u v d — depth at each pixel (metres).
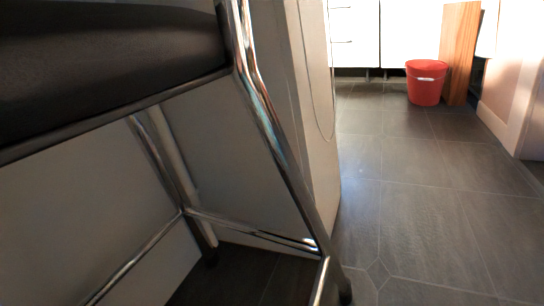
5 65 0.054
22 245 0.252
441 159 0.780
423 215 0.572
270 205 0.440
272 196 0.428
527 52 0.693
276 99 0.337
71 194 0.291
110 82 0.075
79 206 0.299
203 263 0.468
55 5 0.080
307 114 0.363
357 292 0.422
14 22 0.063
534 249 0.480
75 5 0.086
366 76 1.673
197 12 0.149
